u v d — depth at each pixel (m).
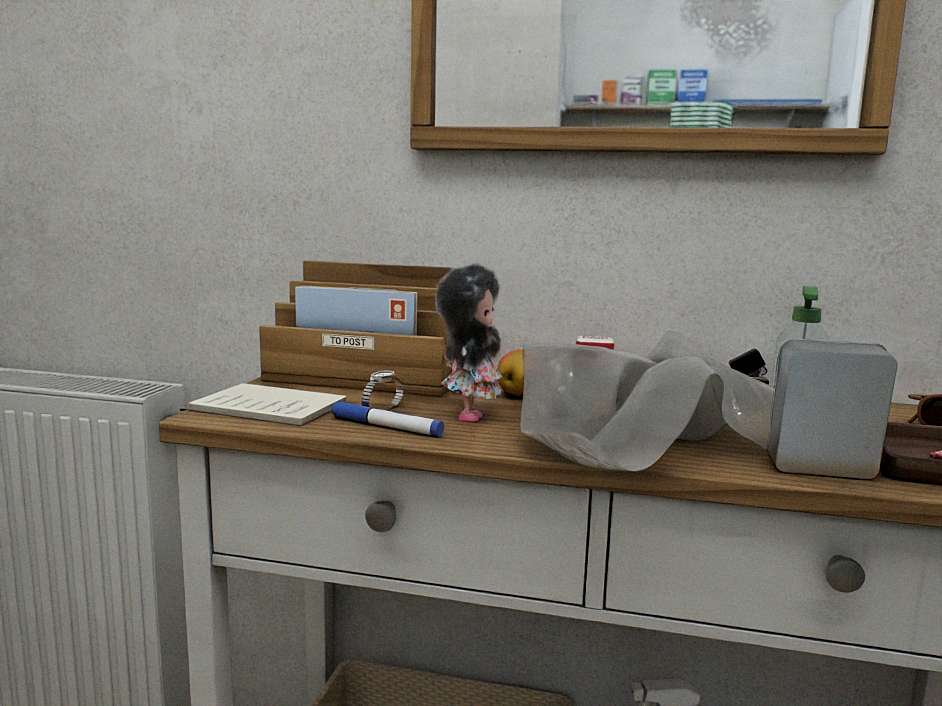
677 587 0.716
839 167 0.923
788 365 0.664
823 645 0.695
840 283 0.948
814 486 0.660
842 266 0.944
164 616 1.157
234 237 1.129
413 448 0.735
